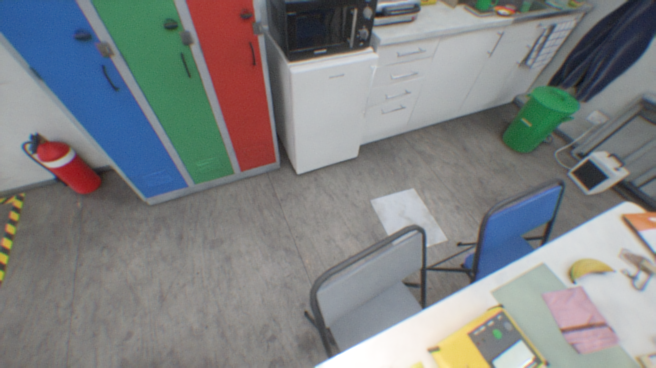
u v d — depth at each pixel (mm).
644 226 914
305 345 1311
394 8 1425
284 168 1990
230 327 1341
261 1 1488
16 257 1488
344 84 1458
